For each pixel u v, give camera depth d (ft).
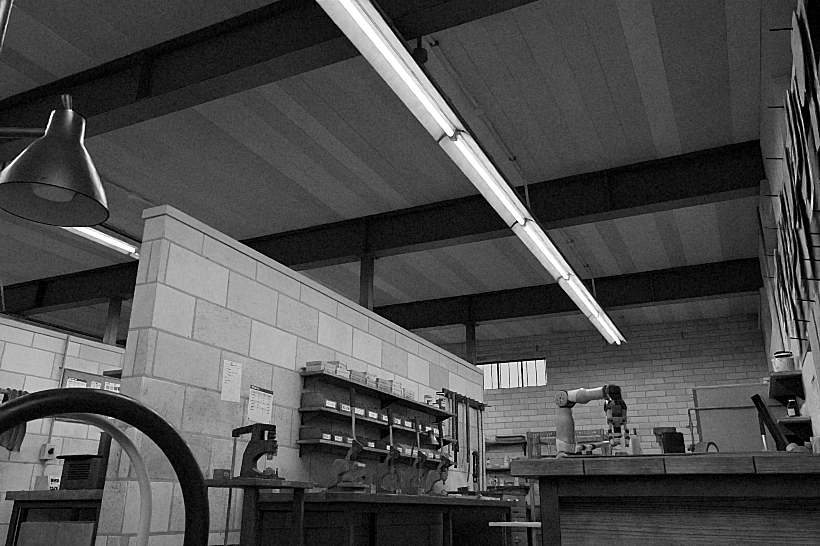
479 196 16.611
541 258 16.960
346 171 15.513
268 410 12.735
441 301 24.894
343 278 22.680
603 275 22.194
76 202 2.493
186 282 11.267
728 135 13.948
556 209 15.784
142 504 4.868
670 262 21.009
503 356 30.152
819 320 7.642
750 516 4.360
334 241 18.324
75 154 2.309
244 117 13.423
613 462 4.494
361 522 15.198
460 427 21.303
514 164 15.135
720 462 4.222
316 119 13.466
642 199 14.966
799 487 4.119
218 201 17.088
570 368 28.702
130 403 4.627
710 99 12.737
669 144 14.281
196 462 4.844
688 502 4.532
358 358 16.089
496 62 11.718
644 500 4.649
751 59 11.613
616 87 12.398
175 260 11.109
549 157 14.834
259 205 17.282
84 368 19.744
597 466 4.529
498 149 14.511
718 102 12.832
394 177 15.768
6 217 18.141
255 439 10.294
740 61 11.668
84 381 19.630
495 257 20.700
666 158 14.783
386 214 17.660
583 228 18.529
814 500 4.242
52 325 24.267
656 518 4.585
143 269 10.894
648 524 4.595
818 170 7.331
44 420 18.407
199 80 10.576
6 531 17.100
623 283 22.194
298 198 16.866
